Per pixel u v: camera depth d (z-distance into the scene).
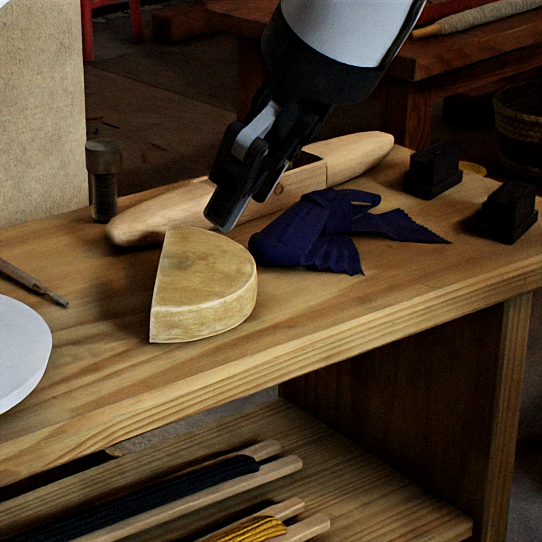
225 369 0.872
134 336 0.913
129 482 1.180
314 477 1.179
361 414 1.216
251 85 2.018
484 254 1.019
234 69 3.461
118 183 2.740
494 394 1.066
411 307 0.950
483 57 1.803
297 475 1.183
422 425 1.149
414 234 1.055
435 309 0.962
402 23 0.755
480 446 1.095
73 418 0.817
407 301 0.951
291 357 0.897
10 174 1.294
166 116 3.126
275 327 0.919
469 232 1.058
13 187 1.301
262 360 0.885
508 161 2.317
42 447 0.804
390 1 0.740
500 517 1.121
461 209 1.101
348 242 1.030
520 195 1.035
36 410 0.827
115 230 1.020
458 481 1.128
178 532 1.111
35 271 1.014
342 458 1.206
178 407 0.855
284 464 1.170
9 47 1.248
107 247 1.051
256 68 1.999
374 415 1.200
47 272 1.012
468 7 1.891
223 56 3.574
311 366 0.910
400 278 0.985
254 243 1.005
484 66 1.884
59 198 1.342
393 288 0.970
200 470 1.153
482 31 1.822
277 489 1.164
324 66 0.771
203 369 0.868
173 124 3.072
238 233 1.069
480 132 2.959
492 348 1.056
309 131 0.827
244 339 0.904
